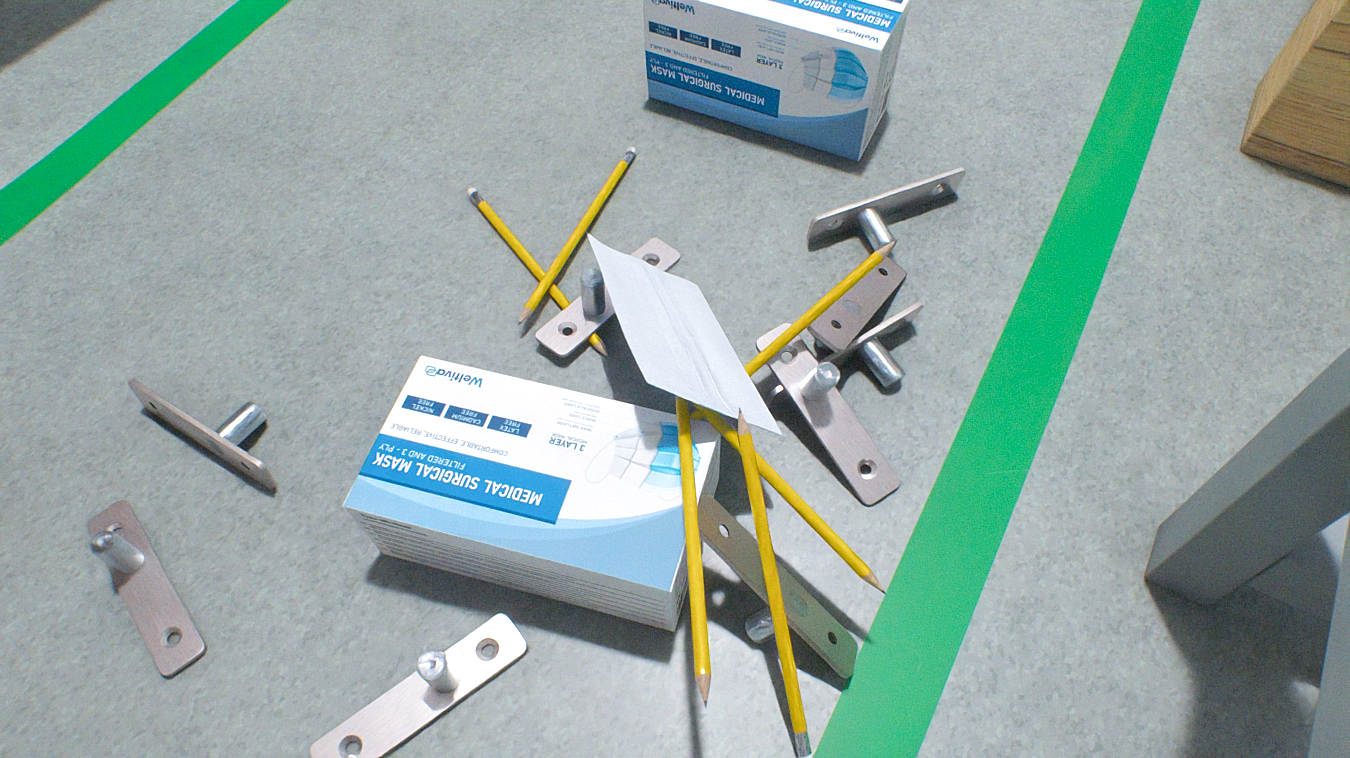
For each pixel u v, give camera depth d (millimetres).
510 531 457
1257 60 744
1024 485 542
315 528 534
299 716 477
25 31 783
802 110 663
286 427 570
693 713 476
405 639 499
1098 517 531
